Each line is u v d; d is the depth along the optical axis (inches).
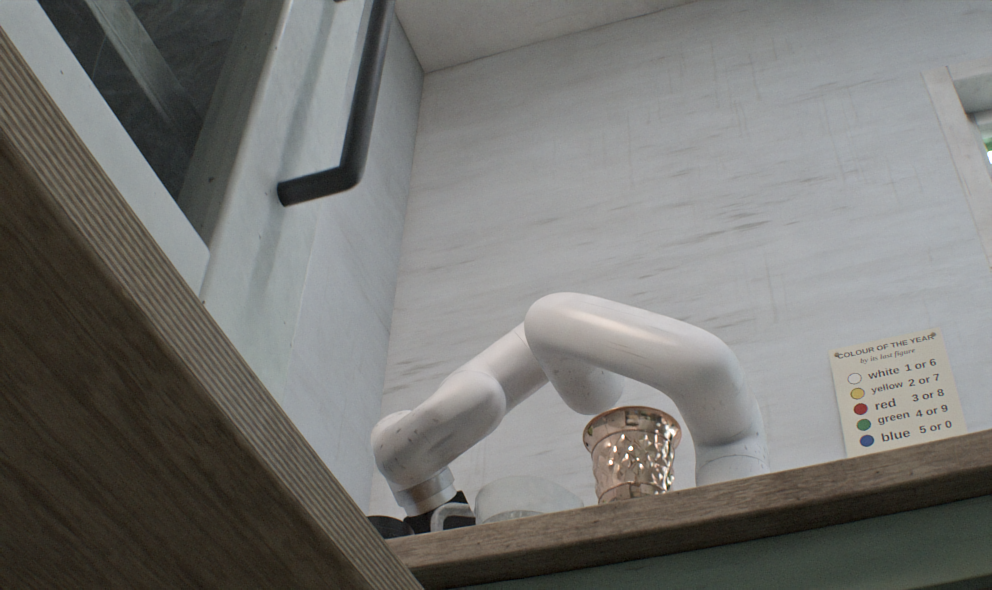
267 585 18.14
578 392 54.69
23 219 12.58
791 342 70.58
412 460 54.98
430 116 98.89
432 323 82.27
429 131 97.49
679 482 66.80
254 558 17.56
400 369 80.37
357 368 76.24
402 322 83.37
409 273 86.57
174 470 15.95
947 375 64.81
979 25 83.54
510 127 94.09
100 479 16.21
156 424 15.20
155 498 16.49
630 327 49.66
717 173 82.51
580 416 72.43
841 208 76.32
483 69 100.89
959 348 65.98
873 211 75.18
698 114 87.42
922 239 72.22
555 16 98.76
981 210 71.90
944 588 33.41
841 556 34.99
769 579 35.35
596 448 41.49
